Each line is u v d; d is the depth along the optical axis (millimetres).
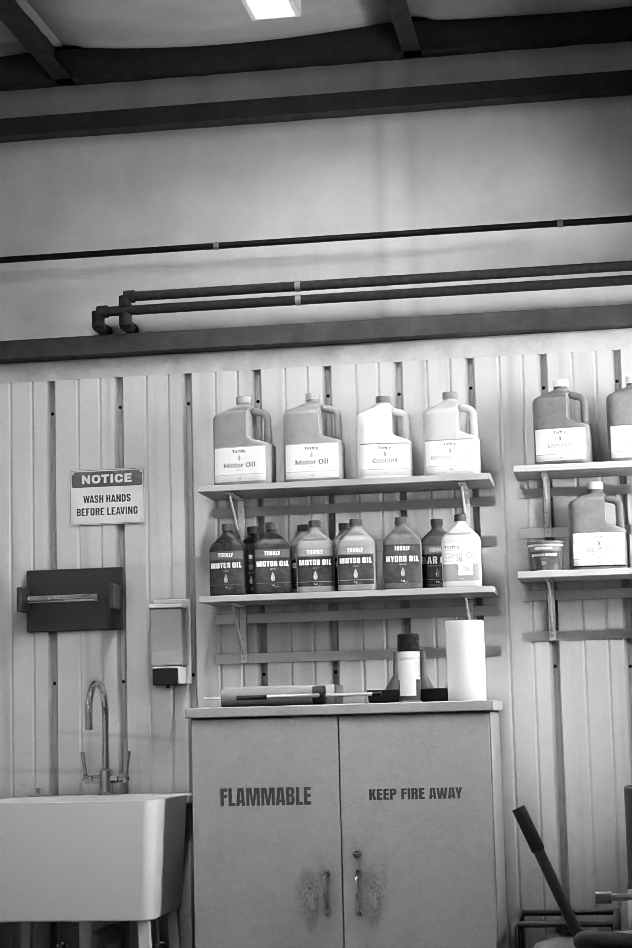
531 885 5776
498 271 5924
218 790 5510
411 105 6082
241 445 5899
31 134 6279
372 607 5958
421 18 6128
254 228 6183
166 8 5900
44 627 6109
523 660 5863
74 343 6159
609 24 6009
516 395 5968
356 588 5774
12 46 6240
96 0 5845
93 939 5736
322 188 6163
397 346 6049
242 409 5932
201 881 5486
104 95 6326
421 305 6071
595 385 5934
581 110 6053
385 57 6156
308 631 5981
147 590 6082
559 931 5418
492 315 5950
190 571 6085
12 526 6180
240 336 6072
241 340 6070
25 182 6325
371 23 6118
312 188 6169
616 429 5725
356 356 6066
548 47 6102
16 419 6222
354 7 5974
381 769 5443
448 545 5759
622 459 5710
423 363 6028
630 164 6007
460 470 5777
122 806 5447
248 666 5998
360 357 6064
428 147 6124
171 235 6223
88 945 5650
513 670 5864
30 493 6183
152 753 6014
